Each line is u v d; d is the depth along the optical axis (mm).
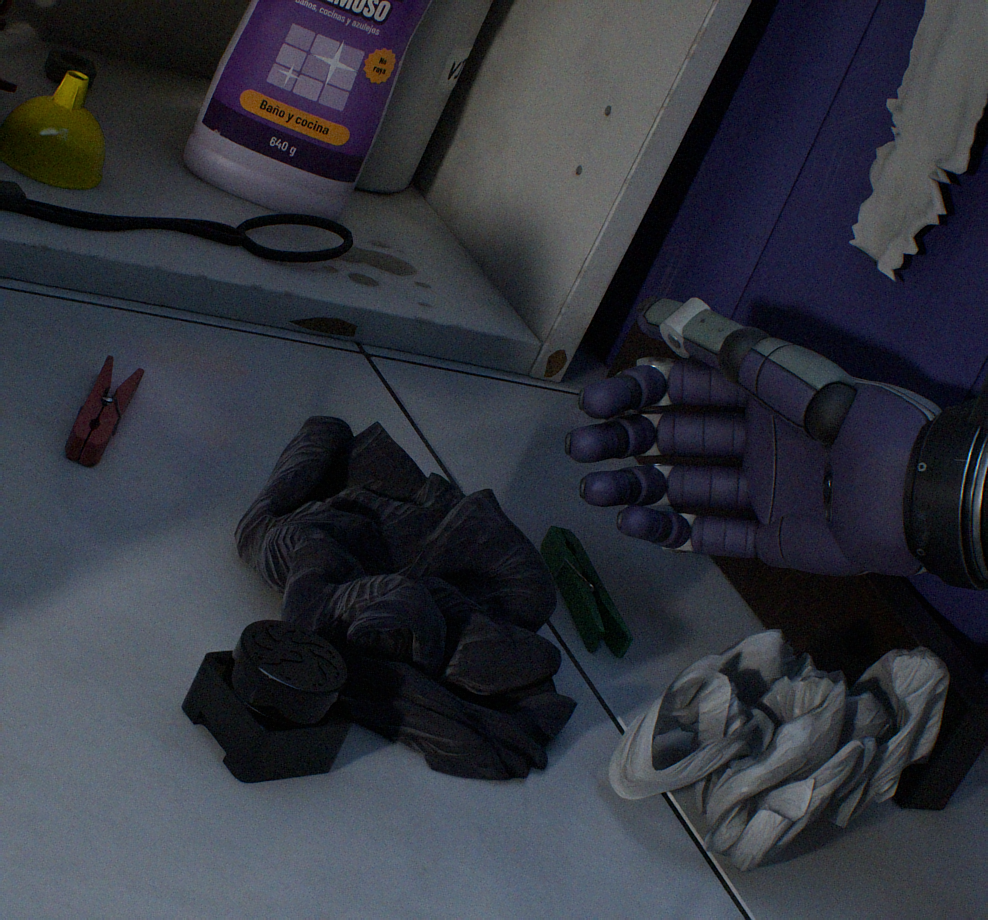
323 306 934
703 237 982
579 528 886
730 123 971
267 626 658
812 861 737
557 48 1008
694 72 925
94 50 1089
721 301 966
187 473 791
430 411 924
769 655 735
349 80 963
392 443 771
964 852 786
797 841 744
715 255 972
